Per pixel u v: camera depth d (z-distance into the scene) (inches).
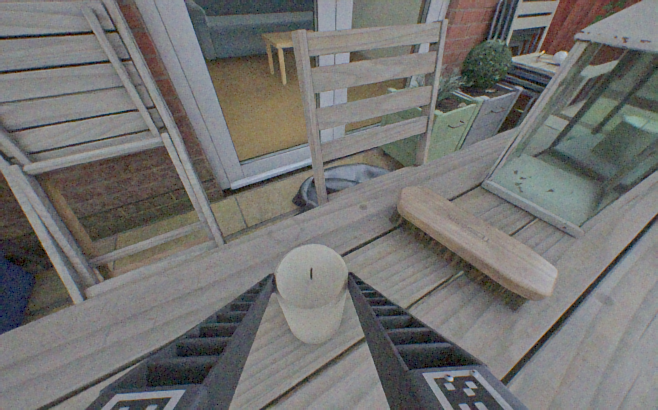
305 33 19.22
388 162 66.00
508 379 8.66
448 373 2.82
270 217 50.69
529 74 58.17
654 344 9.33
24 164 26.42
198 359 3.07
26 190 26.35
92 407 2.32
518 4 54.38
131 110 31.89
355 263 11.50
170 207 49.29
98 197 40.98
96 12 24.05
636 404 8.01
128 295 10.08
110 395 2.46
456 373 2.82
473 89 60.85
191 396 2.46
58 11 22.86
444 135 53.19
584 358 8.93
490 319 9.82
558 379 8.44
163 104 31.55
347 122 25.27
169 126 31.78
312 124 23.23
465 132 57.51
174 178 45.80
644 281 11.24
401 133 29.75
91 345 8.76
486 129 62.60
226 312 4.47
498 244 10.28
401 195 12.32
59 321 9.30
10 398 7.66
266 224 49.55
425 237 11.99
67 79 25.38
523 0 56.49
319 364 8.58
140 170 41.64
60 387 7.89
